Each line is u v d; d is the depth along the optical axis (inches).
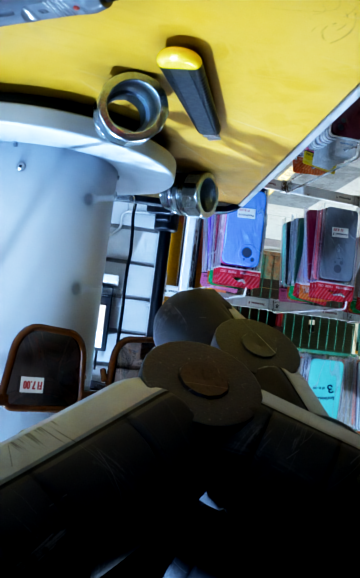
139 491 4.00
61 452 3.90
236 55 12.38
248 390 4.94
